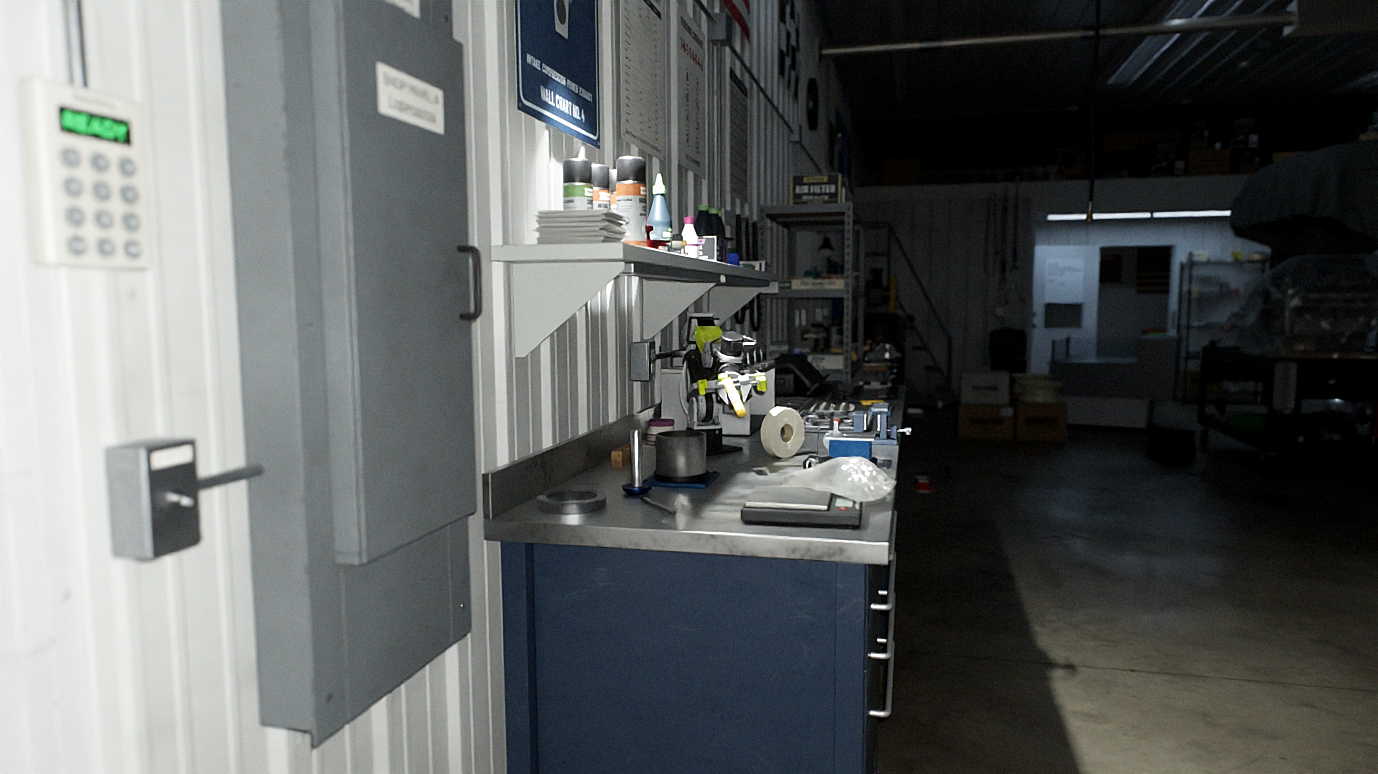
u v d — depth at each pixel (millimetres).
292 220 1041
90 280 899
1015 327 11358
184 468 944
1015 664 3299
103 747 912
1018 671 3237
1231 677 3176
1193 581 4261
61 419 869
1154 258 12955
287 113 1030
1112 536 5081
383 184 1142
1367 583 4218
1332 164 7266
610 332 2455
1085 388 9262
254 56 1039
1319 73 9291
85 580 890
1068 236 12042
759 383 2166
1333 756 2623
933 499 6054
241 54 1043
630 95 2536
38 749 852
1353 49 8420
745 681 1664
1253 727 2804
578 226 1740
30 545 841
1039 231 12123
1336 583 4220
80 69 856
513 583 1719
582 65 2170
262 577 1109
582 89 2173
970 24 7599
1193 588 4158
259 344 1076
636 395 2696
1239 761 2598
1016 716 2886
